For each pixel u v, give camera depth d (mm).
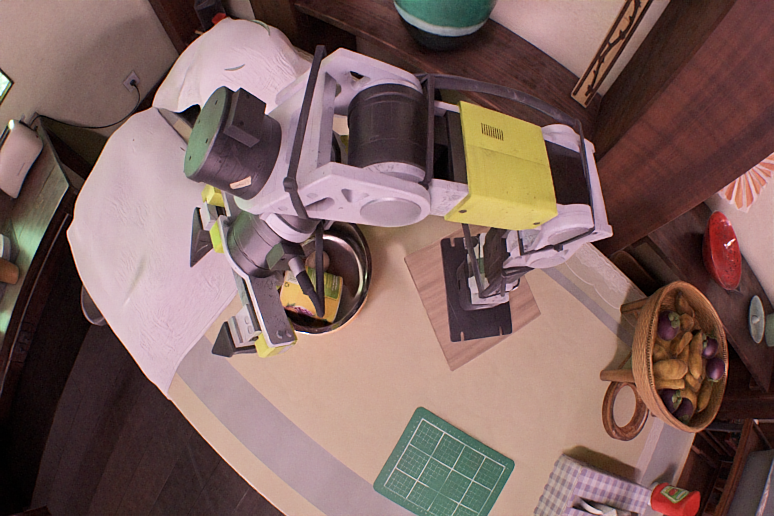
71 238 671
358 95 191
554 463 540
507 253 351
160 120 739
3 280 608
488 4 530
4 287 671
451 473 545
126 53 1260
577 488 447
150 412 1239
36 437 1134
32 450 1105
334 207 188
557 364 594
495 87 202
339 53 176
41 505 1002
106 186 648
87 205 643
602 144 541
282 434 569
